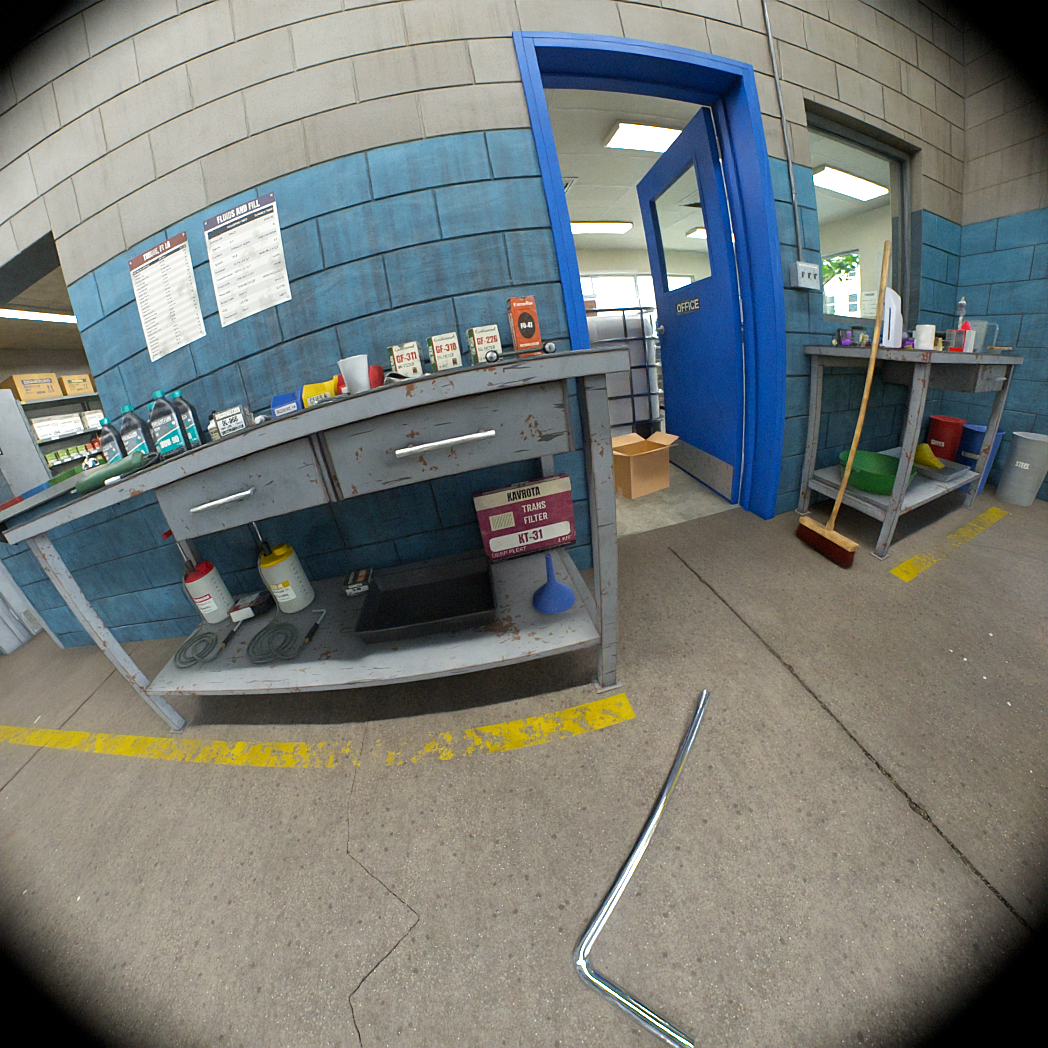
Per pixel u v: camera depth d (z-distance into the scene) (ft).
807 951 0.818
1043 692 1.205
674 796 1.911
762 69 2.240
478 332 3.064
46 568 1.729
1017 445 3.104
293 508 1.994
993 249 2.847
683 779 2.011
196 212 2.347
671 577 4.317
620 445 7.094
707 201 3.860
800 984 0.710
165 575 3.980
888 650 2.272
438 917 1.373
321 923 1.284
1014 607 1.916
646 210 5.717
